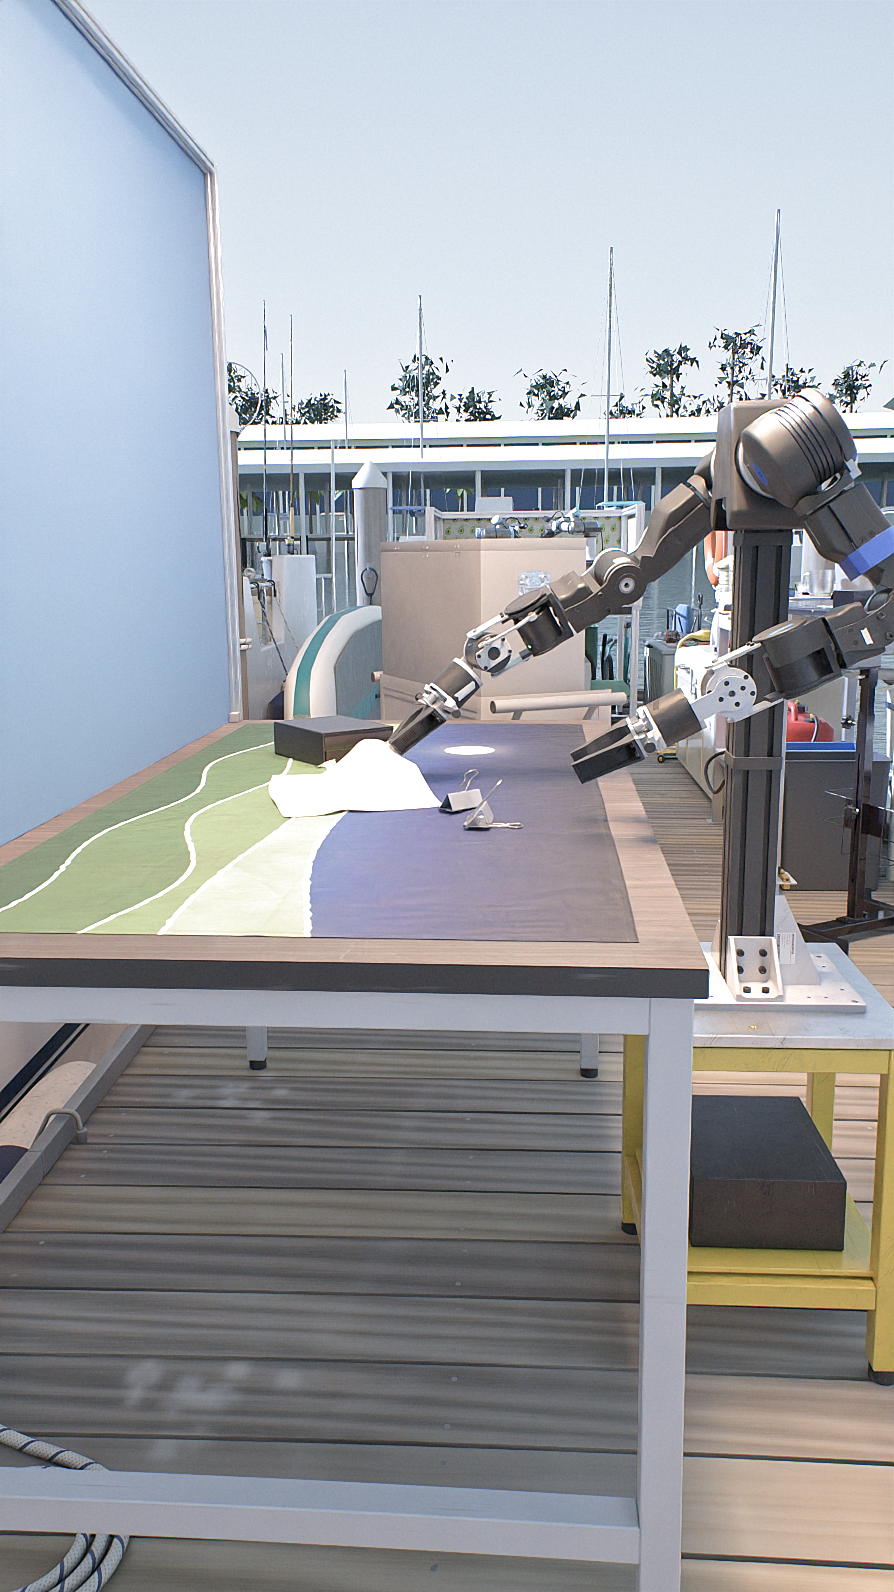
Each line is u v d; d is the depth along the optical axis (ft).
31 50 4.830
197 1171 6.940
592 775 4.570
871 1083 7.984
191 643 6.995
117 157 5.786
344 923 3.533
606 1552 3.521
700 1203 5.220
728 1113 5.781
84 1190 6.752
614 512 25.220
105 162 5.628
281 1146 7.235
